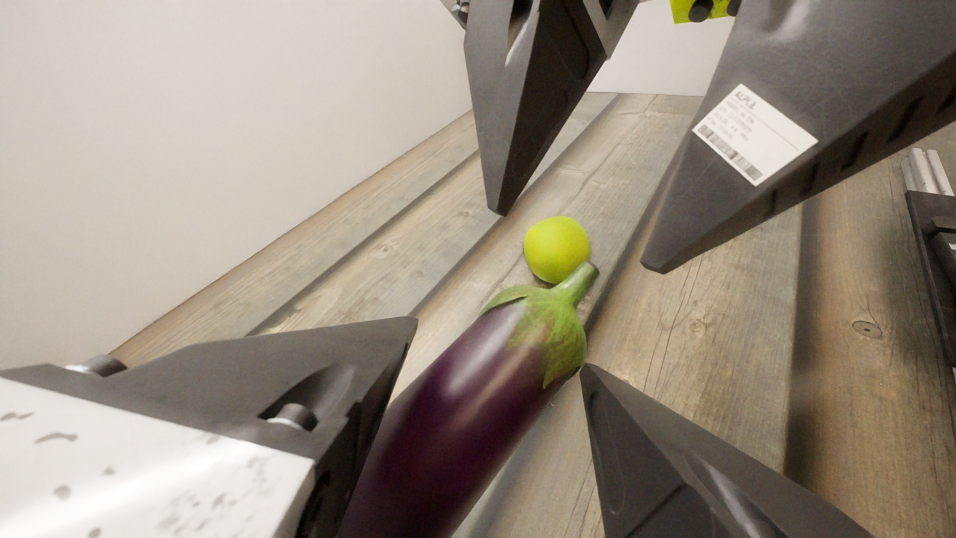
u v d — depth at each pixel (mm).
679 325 287
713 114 54
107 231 349
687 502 52
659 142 517
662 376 258
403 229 463
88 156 321
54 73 288
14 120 279
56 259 326
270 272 443
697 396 243
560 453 232
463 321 329
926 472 191
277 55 422
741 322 279
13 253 302
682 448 62
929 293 246
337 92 502
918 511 180
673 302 304
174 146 371
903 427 208
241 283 437
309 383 53
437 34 620
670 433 68
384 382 68
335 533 57
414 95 624
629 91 680
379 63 543
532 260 319
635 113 607
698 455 61
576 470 223
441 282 374
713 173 55
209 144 396
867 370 236
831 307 274
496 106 93
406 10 550
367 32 509
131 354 375
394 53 559
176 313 415
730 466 60
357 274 409
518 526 206
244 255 471
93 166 326
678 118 565
